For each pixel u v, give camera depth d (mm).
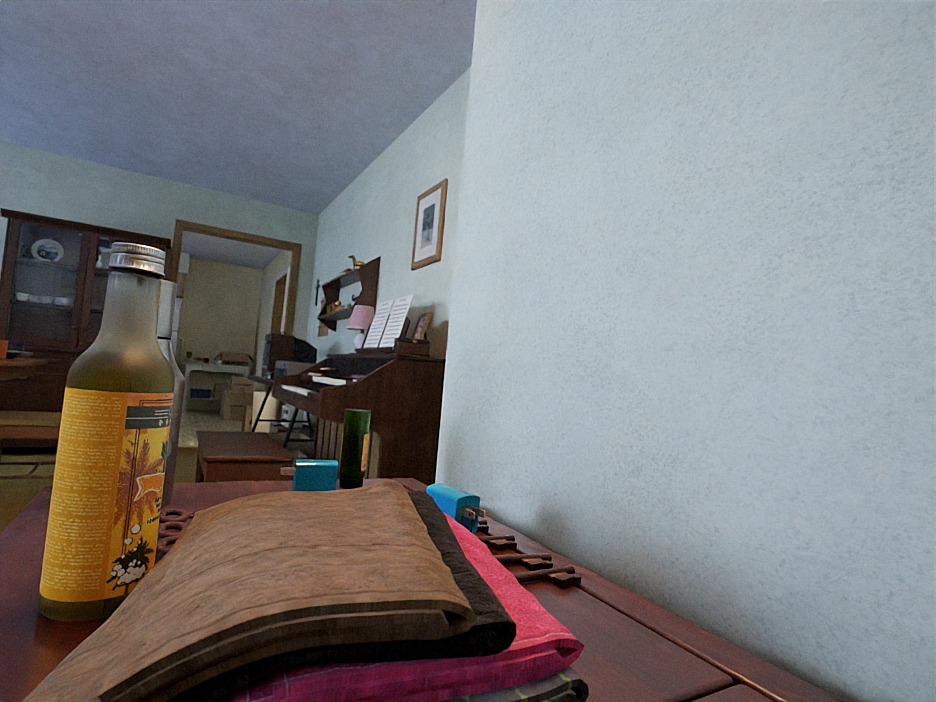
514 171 663
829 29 342
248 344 8764
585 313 520
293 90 2998
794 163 353
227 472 1998
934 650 266
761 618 342
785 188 357
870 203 311
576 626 329
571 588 391
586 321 517
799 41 358
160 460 312
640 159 476
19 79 3140
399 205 3322
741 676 287
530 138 639
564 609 353
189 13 2402
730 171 395
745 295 374
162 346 515
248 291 8768
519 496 584
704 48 427
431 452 2233
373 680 207
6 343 2574
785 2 370
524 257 624
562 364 543
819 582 314
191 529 314
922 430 279
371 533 286
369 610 202
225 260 8332
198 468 2555
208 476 1965
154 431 305
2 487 2994
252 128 3532
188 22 2468
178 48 2684
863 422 303
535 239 608
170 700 190
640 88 485
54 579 281
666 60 461
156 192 4672
